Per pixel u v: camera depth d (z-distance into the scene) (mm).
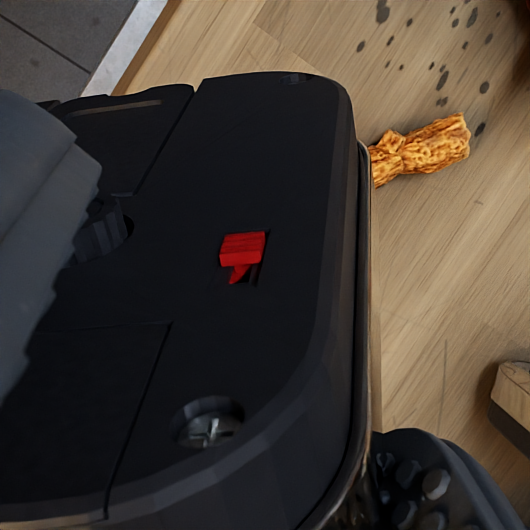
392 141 283
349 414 71
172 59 267
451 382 335
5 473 57
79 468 56
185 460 55
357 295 88
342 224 83
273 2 271
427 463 78
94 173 64
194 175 99
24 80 1029
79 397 63
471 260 320
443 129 287
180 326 70
